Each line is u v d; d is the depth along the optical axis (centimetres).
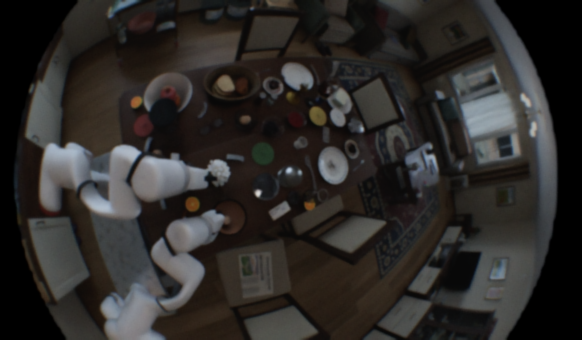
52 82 44.0
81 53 81.8
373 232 96.8
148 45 130.7
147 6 101.9
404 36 291.4
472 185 290.3
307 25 182.2
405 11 225.4
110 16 55.3
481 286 149.6
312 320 86.4
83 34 60.1
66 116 85.4
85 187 23.1
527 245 95.2
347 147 111.2
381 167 226.6
